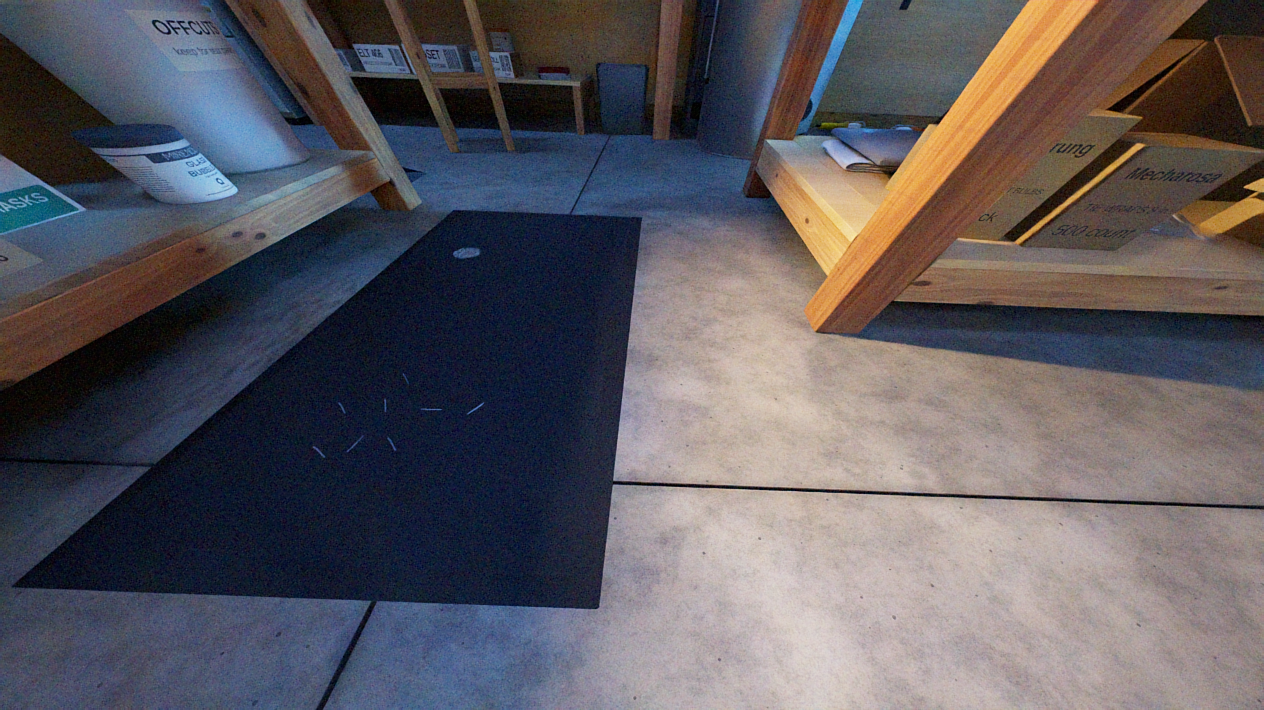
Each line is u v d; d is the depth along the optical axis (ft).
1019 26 1.080
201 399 1.697
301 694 0.968
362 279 2.526
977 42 6.151
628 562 1.234
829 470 1.522
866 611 1.150
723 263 2.872
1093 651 1.092
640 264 2.816
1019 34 1.078
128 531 1.229
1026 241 1.767
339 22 6.198
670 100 5.569
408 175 4.204
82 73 1.825
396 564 1.180
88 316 1.496
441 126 4.775
